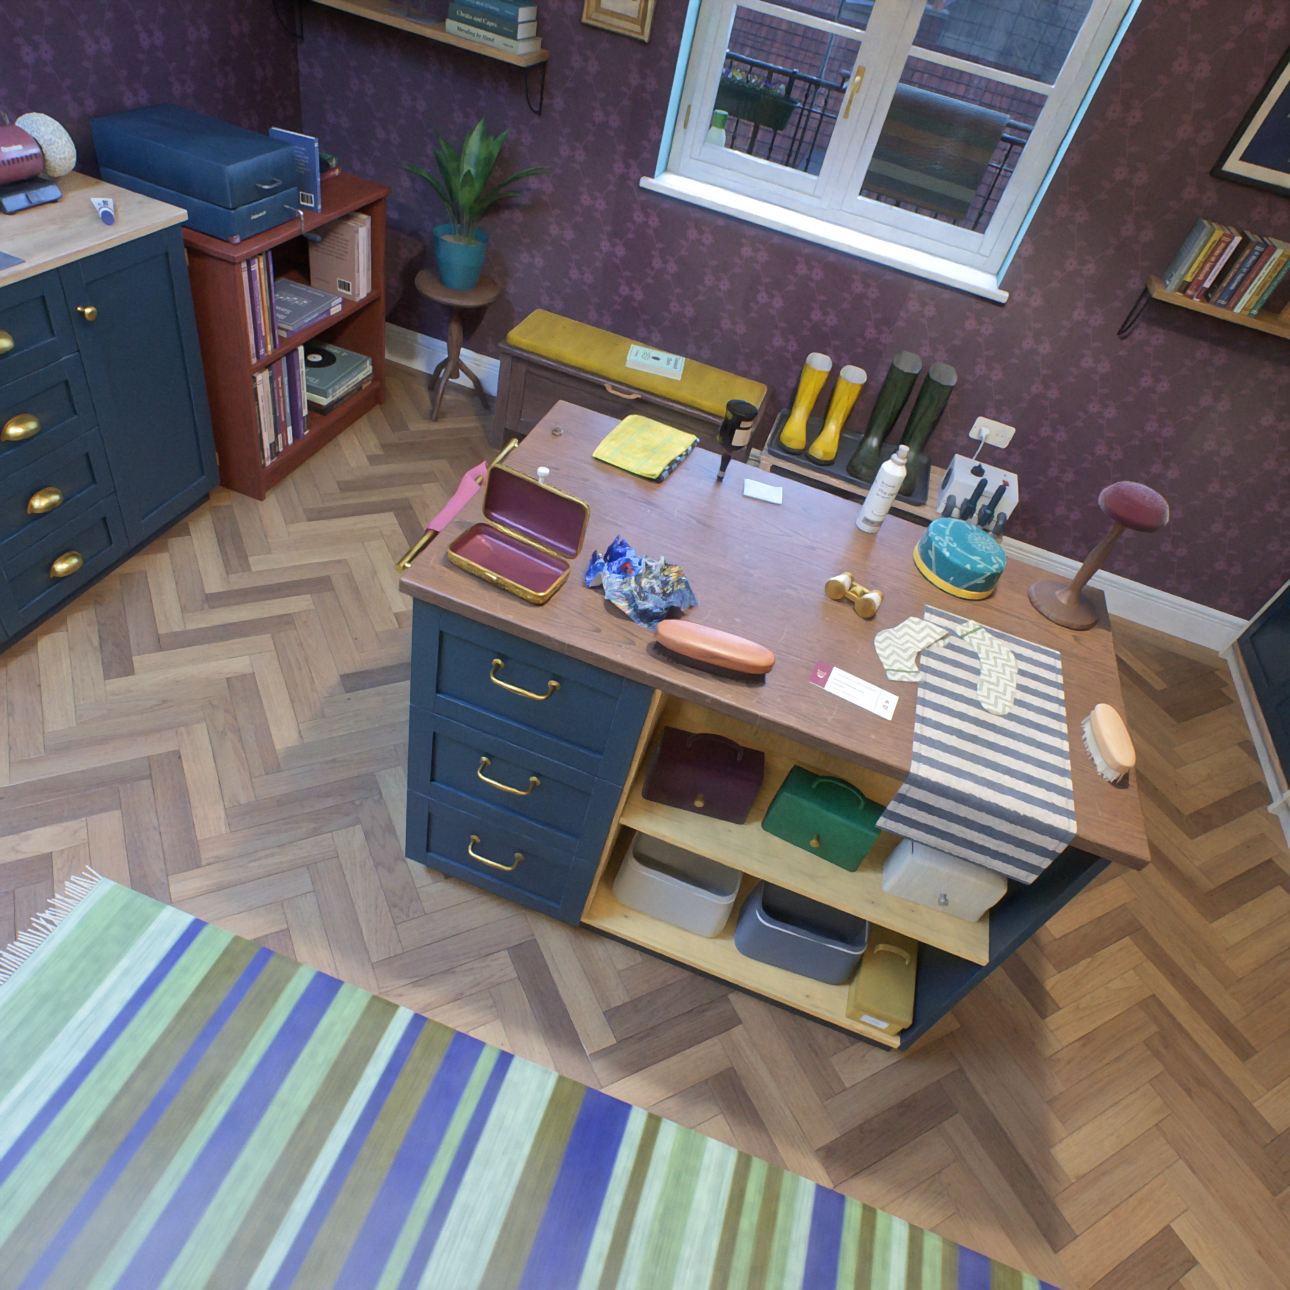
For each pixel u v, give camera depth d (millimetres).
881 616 1515
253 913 1837
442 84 2910
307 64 3006
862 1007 1775
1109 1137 1856
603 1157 1630
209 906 1829
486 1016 1780
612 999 1859
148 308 2180
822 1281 1556
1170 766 2767
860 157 2807
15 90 2121
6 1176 1435
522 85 2835
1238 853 2547
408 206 3214
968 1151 1776
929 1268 1605
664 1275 1515
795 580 1540
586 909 1851
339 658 2399
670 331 3206
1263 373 2696
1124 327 2734
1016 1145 1804
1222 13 2229
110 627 2316
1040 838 1253
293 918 1847
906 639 1476
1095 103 2413
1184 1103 1947
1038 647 1539
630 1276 1504
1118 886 2365
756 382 3094
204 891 1850
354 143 3128
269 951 1784
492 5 2564
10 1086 1525
